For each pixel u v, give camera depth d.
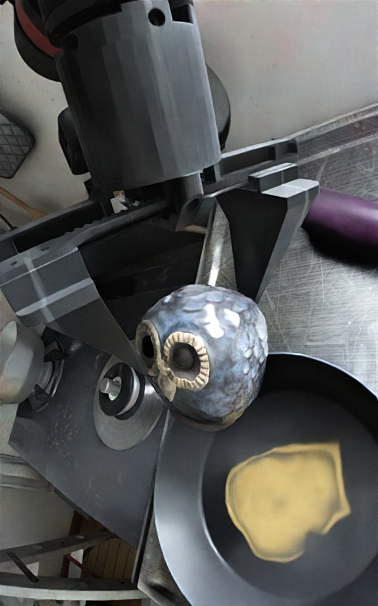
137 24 0.073
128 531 0.323
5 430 0.753
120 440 0.400
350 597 0.130
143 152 0.095
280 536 0.185
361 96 0.262
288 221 0.139
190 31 0.084
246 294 0.182
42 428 0.566
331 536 0.165
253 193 0.147
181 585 0.175
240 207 0.161
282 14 0.211
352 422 0.193
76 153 0.155
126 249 0.648
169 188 0.113
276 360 0.218
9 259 0.098
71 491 0.424
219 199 0.175
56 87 0.321
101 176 0.105
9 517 1.185
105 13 0.077
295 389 0.232
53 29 0.077
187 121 0.094
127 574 1.123
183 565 0.191
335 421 0.201
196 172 0.102
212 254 0.371
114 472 0.383
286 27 0.221
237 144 0.361
